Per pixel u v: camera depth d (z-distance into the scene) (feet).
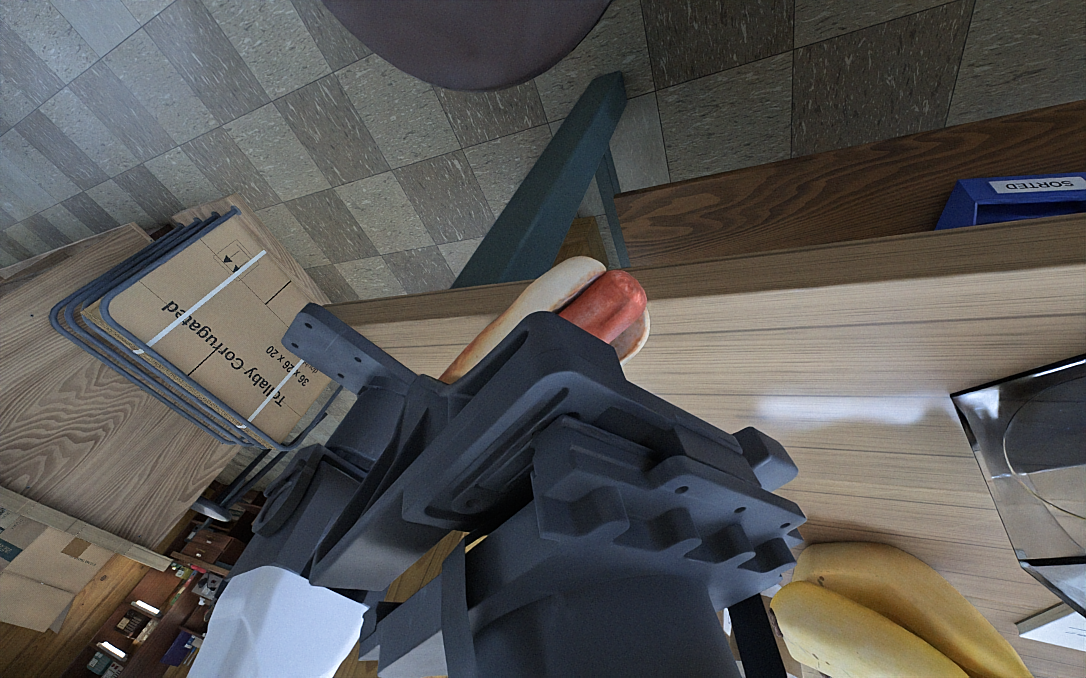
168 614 12.285
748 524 0.294
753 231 2.384
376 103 3.198
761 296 0.619
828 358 0.665
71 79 3.880
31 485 3.912
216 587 12.208
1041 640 1.073
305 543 0.729
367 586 0.384
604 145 2.208
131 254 4.611
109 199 5.038
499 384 0.240
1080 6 1.903
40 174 5.073
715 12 2.272
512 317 0.480
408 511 0.271
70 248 5.363
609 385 0.229
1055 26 1.966
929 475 0.792
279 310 4.793
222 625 0.682
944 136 1.838
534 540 0.232
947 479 0.786
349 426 0.971
